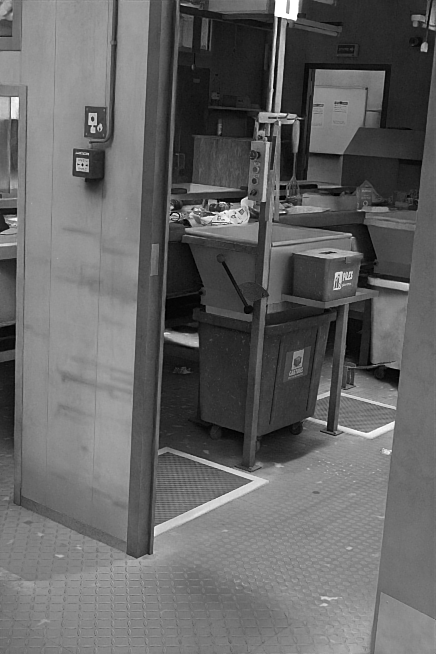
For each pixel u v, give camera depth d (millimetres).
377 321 5456
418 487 2351
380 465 4173
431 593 2355
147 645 2648
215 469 3978
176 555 3200
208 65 9528
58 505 3380
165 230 2945
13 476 3794
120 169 2965
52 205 3185
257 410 3988
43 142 3170
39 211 3230
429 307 2271
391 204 7170
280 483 3894
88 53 2983
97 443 3206
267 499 3721
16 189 5669
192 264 4277
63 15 3030
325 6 9684
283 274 3948
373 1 9342
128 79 2893
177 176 8782
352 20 9514
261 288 3843
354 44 9487
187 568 3113
